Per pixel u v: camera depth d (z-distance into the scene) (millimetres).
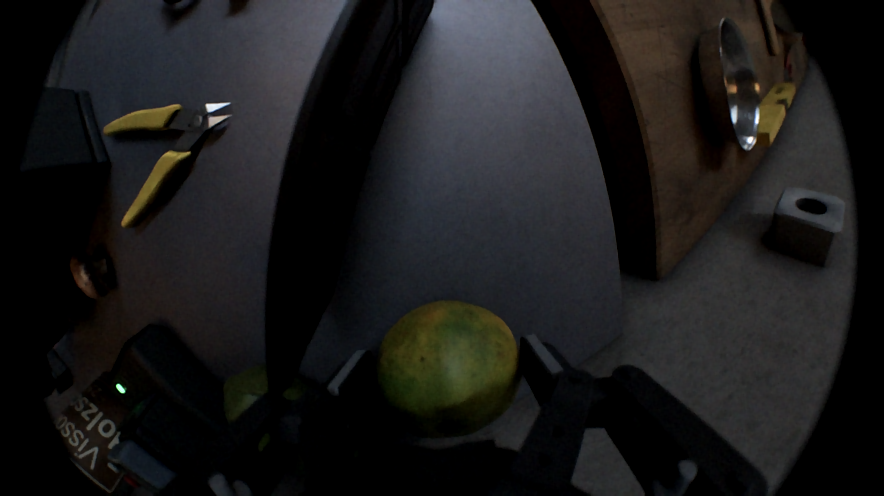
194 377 116
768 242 111
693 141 147
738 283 120
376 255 123
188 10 58
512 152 114
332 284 112
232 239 109
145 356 85
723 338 103
